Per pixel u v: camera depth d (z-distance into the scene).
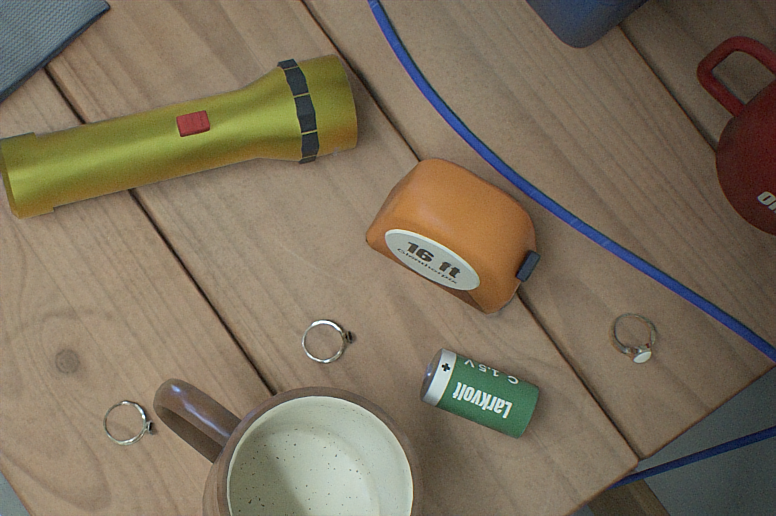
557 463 0.712
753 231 0.742
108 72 0.739
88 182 0.695
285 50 0.747
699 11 0.765
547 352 0.723
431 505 0.704
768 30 0.765
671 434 0.718
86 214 0.723
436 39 0.753
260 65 0.744
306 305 0.721
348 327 0.720
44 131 0.731
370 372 0.716
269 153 0.708
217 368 0.712
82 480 0.697
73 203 0.724
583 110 0.750
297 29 0.749
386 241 0.699
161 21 0.746
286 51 0.747
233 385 0.710
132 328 0.713
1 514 1.543
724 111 0.754
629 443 0.722
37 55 0.727
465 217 0.662
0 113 0.731
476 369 0.694
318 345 0.717
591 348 0.725
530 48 0.755
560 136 0.746
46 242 0.719
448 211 0.662
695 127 0.753
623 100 0.752
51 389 0.705
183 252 0.723
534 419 0.716
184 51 0.743
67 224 0.722
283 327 0.718
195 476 0.700
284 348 0.716
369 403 0.615
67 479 0.697
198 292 0.720
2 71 0.718
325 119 0.697
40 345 0.709
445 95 0.747
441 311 0.724
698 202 0.743
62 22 0.729
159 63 0.741
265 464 0.696
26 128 0.730
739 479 1.266
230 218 0.727
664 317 0.730
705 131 0.754
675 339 0.728
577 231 0.736
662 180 0.745
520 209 0.669
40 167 0.687
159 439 0.703
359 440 0.669
